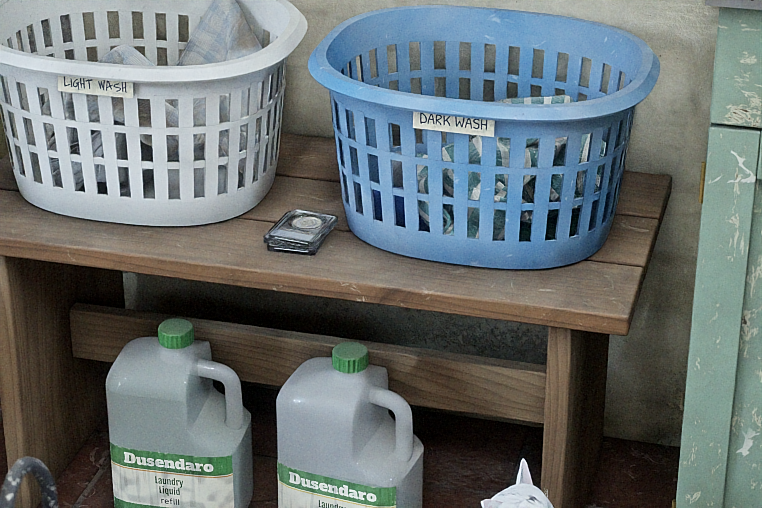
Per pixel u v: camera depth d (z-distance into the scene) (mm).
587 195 2343
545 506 2203
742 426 2312
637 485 2761
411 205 2366
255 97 2437
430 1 2641
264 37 2616
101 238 2462
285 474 2577
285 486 2586
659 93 2614
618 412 2855
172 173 2509
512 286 2348
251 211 2534
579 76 2534
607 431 2875
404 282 2357
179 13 2658
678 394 2815
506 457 2826
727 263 2212
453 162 2315
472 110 2256
